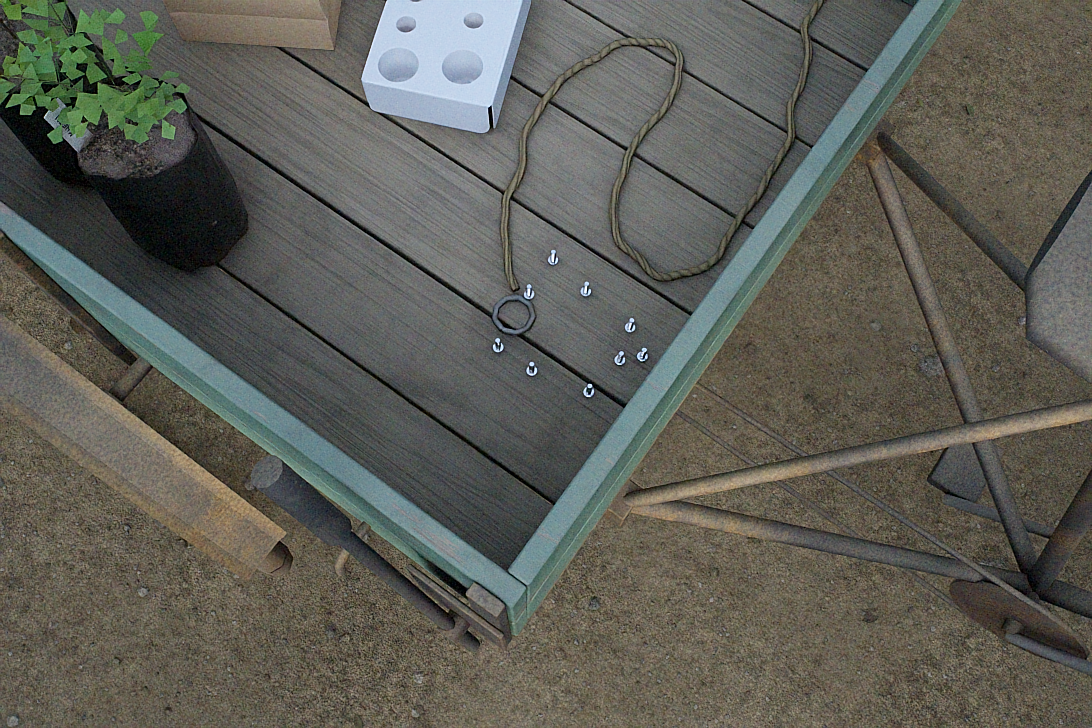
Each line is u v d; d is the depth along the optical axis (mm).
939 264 1787
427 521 780
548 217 1155
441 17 1173
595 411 1079
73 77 837
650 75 1218
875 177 1243
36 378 1009
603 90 1211
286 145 1181
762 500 1644
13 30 997
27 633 1562
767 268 1012
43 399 1005
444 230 1147
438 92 1139
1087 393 1712
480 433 1070
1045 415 887
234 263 1131
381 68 1170
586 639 1568
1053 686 1553
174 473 1058
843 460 966
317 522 748
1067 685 1554
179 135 962
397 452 1062
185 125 965
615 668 1556
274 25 1190
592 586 1594
